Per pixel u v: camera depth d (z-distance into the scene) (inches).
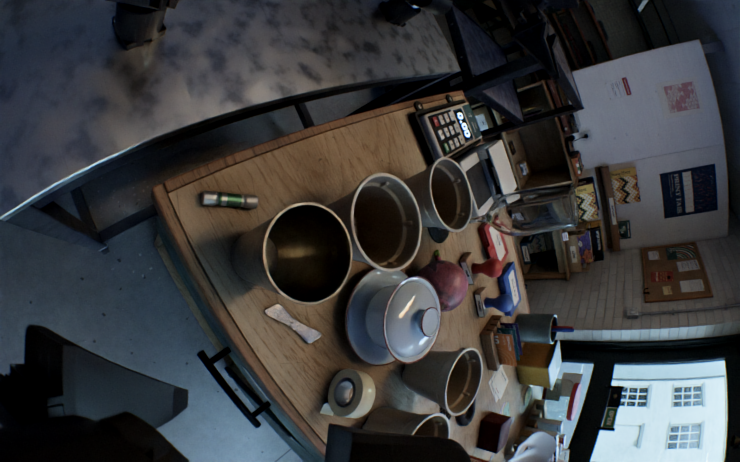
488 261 18.46
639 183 72.72
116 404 3.00
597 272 83.47
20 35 5.30
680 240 66.01
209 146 43.18
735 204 50.72
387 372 14.68
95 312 29.57
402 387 15.26
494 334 20.62
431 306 12.98
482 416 20.88
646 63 54.69
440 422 12.65
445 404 12.36
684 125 53.04
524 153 97.85
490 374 21.90
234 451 38.29
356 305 13.58
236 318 10.29
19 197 6.27
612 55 141.51
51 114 7.14
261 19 13.78
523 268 102.27
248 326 10.54
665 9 60.33
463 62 46.91
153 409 3.75
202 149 42.40
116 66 8.96
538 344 25.80
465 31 49.53
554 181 82.16
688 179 57.92
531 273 100.03
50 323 24.62
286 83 14.55
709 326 36.55
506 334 19.82
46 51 6.53
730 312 32.86
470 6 101.02
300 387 11.50
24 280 22.74
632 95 63.15
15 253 22.12
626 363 53.46
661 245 72.42
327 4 17.04
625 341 57.16
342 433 2.91
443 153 18.17
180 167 39.97
